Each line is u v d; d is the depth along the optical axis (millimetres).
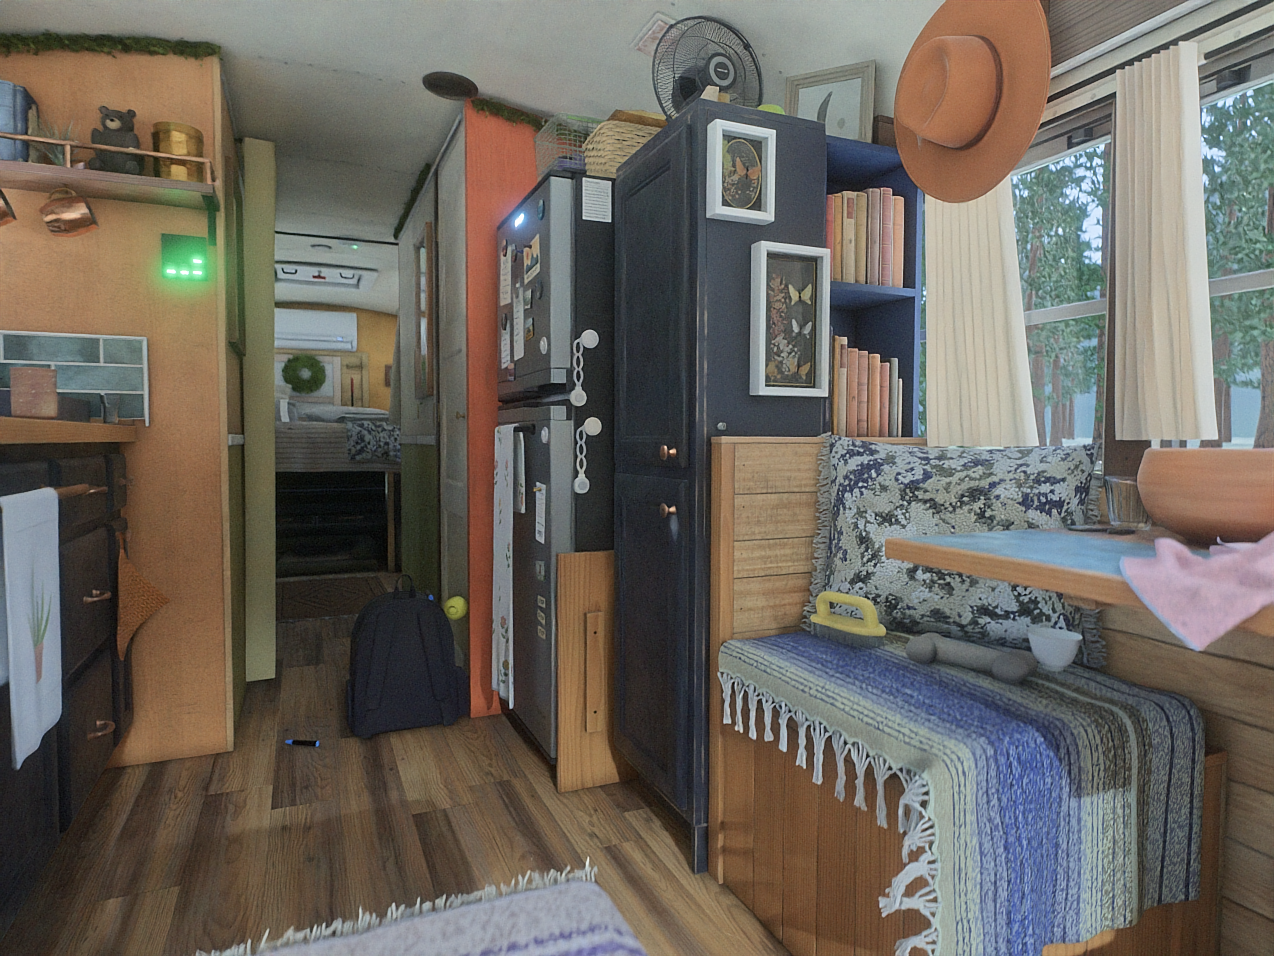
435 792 1914
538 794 1905
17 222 1924
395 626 2287
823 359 1582
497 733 2299
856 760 1107
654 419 1664
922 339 1788
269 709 2498
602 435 1949
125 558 1902
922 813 1028
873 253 1680
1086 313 1415
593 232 1916
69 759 1484
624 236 1794
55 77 1942
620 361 1814
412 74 2241
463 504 2530
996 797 967
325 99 2417
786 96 1782
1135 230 1230
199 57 2063
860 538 1486
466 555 2496
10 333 1919
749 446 1509
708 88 1539
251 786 1945
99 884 1516
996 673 1162
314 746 2198
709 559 1536
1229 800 1165
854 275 1672
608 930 642
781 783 1332
